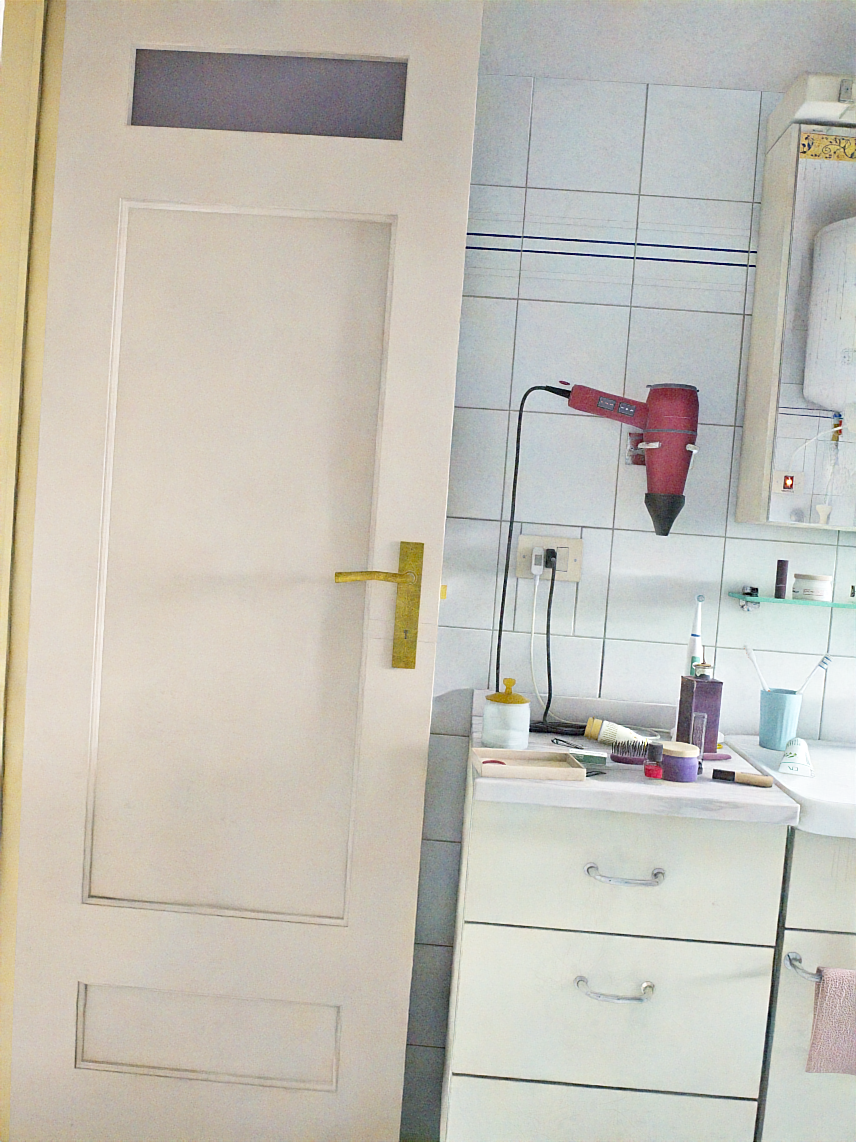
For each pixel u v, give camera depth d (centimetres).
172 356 160.8
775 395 158.4
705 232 172.0
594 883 136.0
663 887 135.6
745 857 134.9
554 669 177.3
